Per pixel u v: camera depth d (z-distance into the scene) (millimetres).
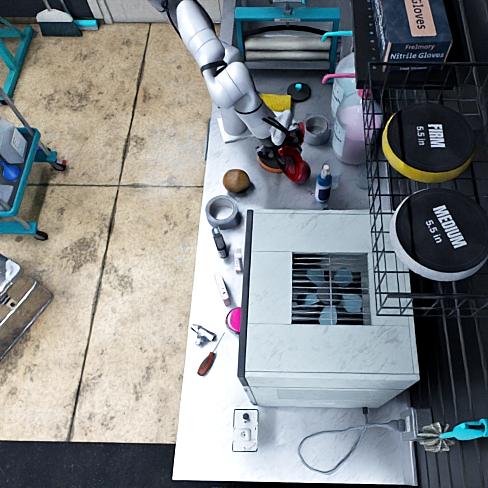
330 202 1513
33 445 2060
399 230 635
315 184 1543
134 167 2682
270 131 1110
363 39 911
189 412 1245
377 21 902
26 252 2462
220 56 978
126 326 2288
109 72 2994
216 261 1429
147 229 2513
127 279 2392
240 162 1583
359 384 892
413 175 689
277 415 1239
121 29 3158
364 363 852
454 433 728
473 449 771
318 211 987
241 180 1474
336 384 897
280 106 1635
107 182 2641
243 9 1530
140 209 2564
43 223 2534
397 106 1362
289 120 1100
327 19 1513
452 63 697
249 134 1614
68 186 2632
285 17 1512
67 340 2261
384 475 1177
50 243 2483
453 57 893
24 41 3054
